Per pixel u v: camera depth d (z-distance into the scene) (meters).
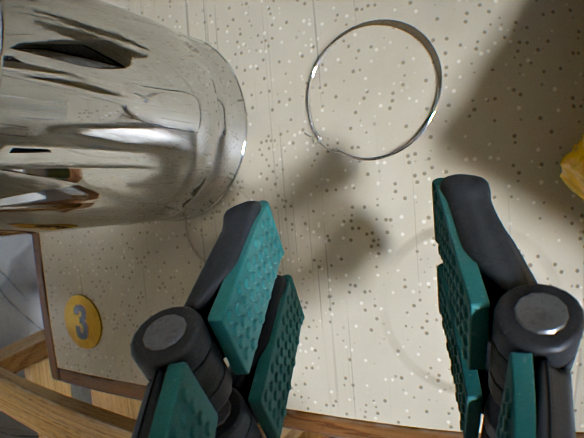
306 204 0.209
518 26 0.161
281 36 0.207
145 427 0.073
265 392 0.110
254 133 0.218
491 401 0.091
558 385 0.064
